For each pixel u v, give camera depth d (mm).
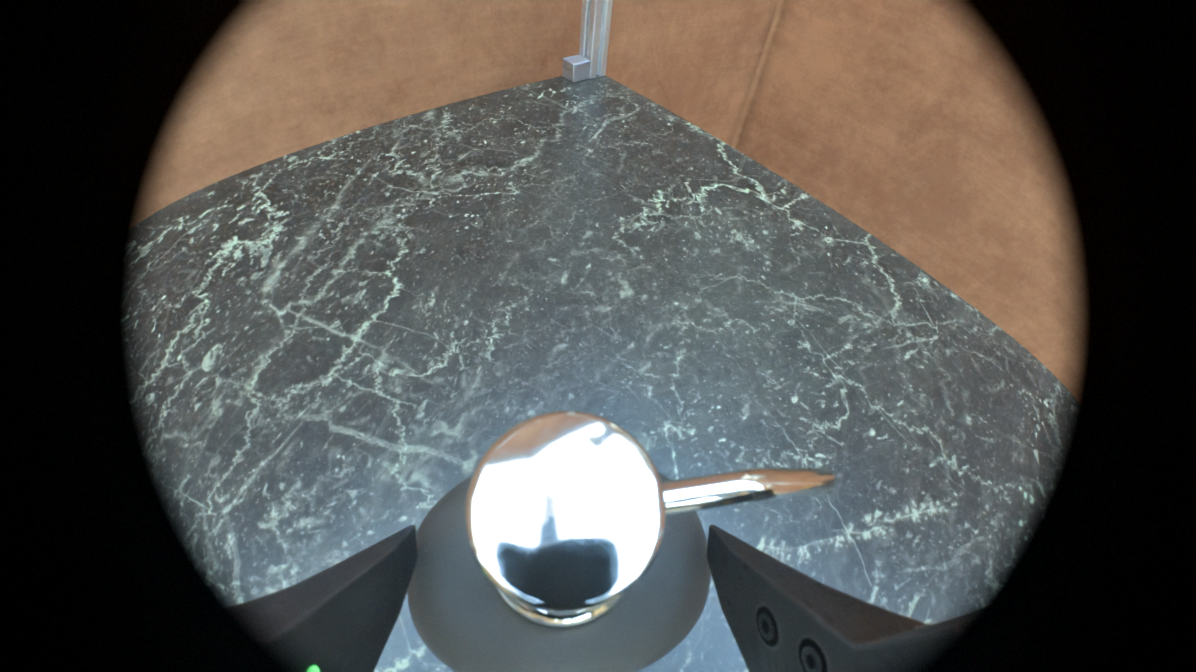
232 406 241
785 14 911
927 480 254
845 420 278
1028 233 723
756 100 1086
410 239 348
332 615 68
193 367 253
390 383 265
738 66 979
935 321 347
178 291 290
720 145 497
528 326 303
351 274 318
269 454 226
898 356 318
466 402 262
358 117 534
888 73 807
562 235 368
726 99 1041
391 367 272
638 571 54
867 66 833
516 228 369
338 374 264
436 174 409
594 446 64
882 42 784
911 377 306
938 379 307
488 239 356
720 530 109
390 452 237
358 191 383
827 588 77
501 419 257
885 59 797
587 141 473
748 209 420
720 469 250
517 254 348
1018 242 748
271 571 188
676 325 317
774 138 1100
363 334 285
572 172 431
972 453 268
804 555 222
